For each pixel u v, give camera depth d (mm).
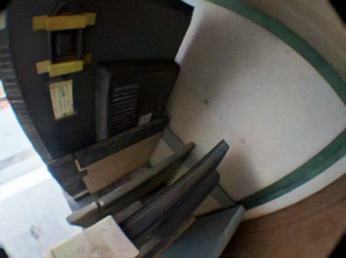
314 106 204
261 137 326
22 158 1042
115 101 297
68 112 260
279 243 202
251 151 358
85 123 324
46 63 155
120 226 122
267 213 358
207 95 406
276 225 268
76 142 345
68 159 286
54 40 141
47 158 300
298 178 259
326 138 194
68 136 307
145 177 332
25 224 680
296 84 223
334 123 172
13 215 649
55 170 263
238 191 428
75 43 171
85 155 318
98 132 361
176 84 475
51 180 1100
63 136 293
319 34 99
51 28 111
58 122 255
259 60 267
